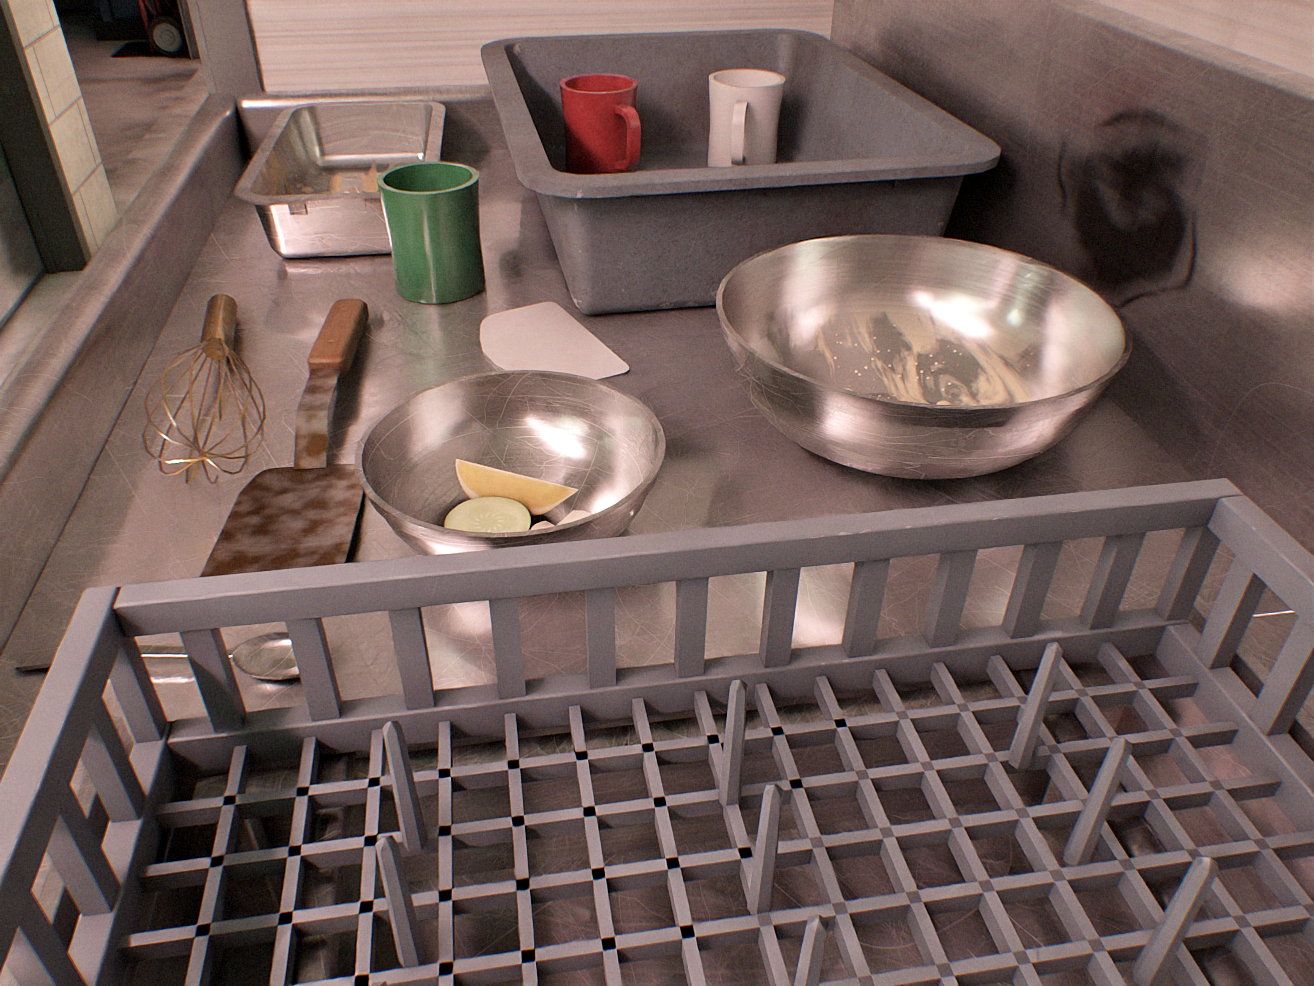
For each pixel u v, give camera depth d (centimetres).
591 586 42.7
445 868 39.7
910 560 57.7
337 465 64.9
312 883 40.8
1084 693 47.5
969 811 59.2
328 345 72.7
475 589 41.7
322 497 61.3
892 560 57.7
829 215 80.1
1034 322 70.4
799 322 74.0
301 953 38.4
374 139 113.9
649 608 54.2
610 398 61.7
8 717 47.7
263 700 48.7
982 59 86.6
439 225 81.2
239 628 52.7
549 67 112.5
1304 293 54.8
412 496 59.5
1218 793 42.8
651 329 81.5
